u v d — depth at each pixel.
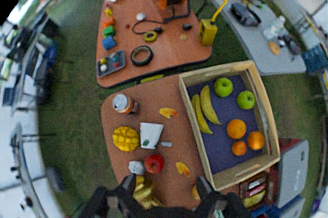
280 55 0.472
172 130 0.480
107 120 0.493
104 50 0.510
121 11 0.521
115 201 0.095
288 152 0.520
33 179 0.893
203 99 0.436
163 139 0.480
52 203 1.092
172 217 0.076
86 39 1.327
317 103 1.074
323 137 0.989
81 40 1.325
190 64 0.496
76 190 1.240
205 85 0.471
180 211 0.083
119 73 0.499
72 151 1.260
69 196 1.242
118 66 0.480
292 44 0.426
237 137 0.403
